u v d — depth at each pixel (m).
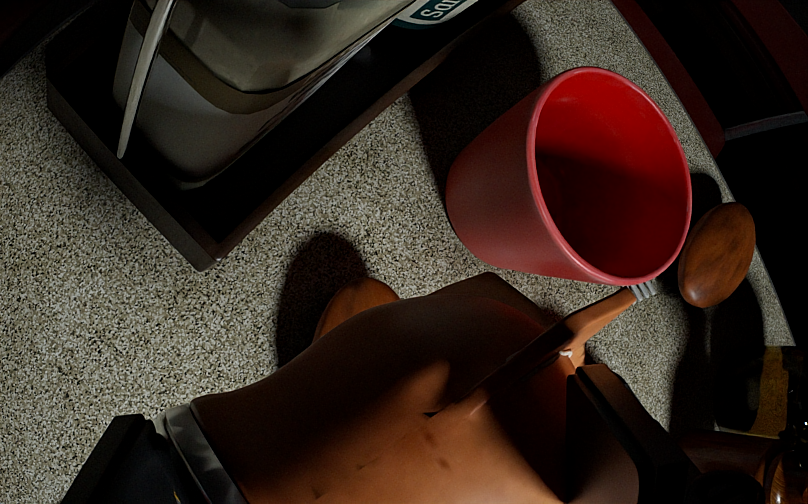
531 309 0.170
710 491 0.084
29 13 0.360
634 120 0.310
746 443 0.389
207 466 0.111
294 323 0.317
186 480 0.109
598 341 0.403
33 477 0.260
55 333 0.266
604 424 0.103
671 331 0.435
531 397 0.126
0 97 0.238
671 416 0.436
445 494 0.116
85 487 0.093
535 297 0.380
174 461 0.113
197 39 0.149
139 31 0.163
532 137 0.259
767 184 1.505
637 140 0.318
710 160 0.460
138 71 0.153
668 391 0.434
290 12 0.136
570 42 0.395
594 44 0.405
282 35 0.140
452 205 0.341
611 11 0.416
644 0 1.306
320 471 0.114
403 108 0.341
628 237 0.329
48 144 0.258
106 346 0.277
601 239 0.344
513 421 0.122
